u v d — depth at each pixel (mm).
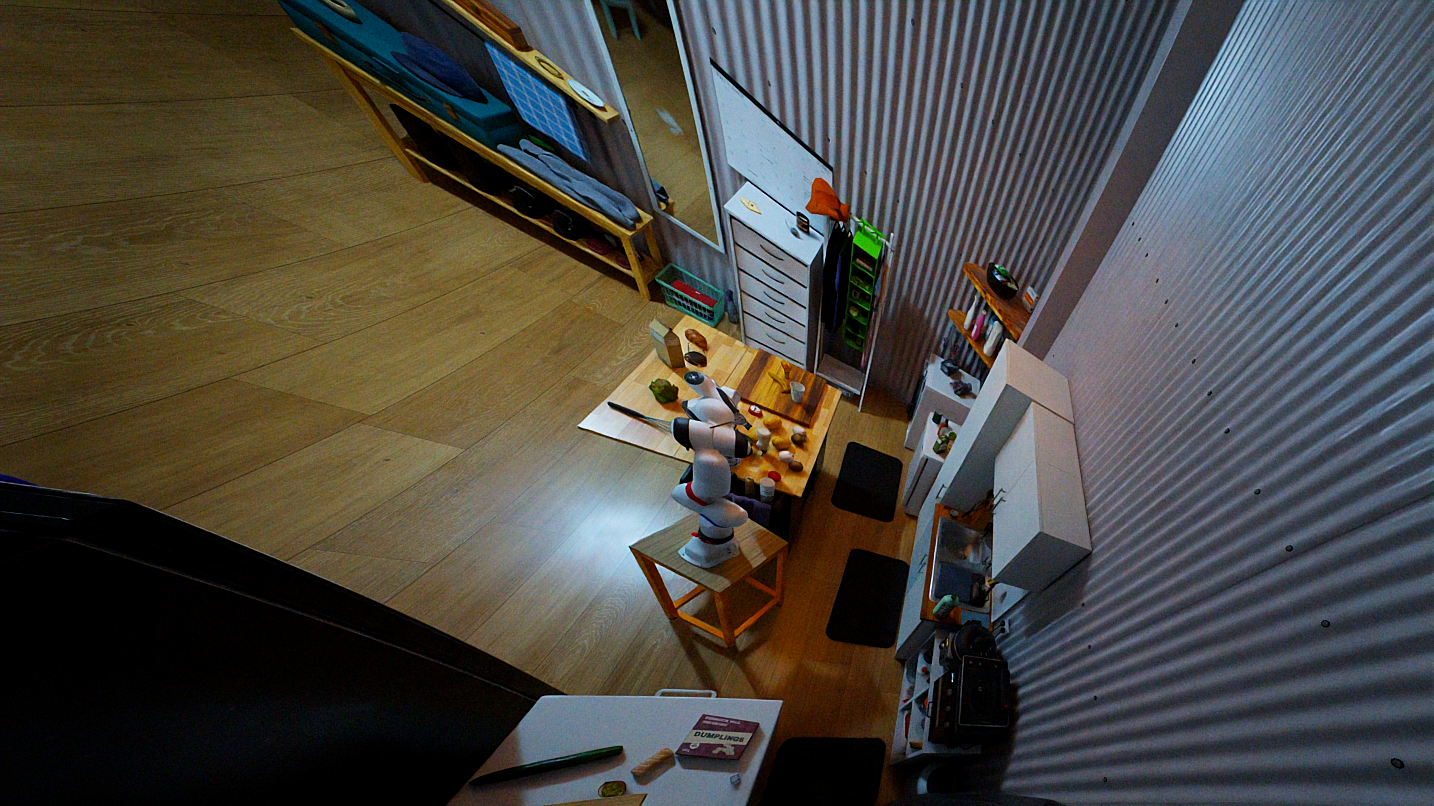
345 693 1087
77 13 2532
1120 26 2524
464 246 2783
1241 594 1089
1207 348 1469
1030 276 3454
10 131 2231
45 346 1963
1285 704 926
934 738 1984
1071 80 2638
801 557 2928
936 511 2777
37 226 2116
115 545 785
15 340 1948
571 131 2763
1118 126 2798
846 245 2935
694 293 3390
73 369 1956
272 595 923
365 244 2550
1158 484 1518
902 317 3678
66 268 2084
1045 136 2809
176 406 1994
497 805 1307
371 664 1103
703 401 1502
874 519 3459
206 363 2084
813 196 2741
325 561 1922
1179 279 1760
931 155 2855
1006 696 1970
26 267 2049
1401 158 1071
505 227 2970
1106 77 2646
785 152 2841
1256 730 968
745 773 1595
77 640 796
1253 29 1791
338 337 2297
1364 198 1115
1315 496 1001
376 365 2301
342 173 2678
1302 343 1148
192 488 1903
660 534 1789
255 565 892
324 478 2036
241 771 1010
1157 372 1704
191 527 826
